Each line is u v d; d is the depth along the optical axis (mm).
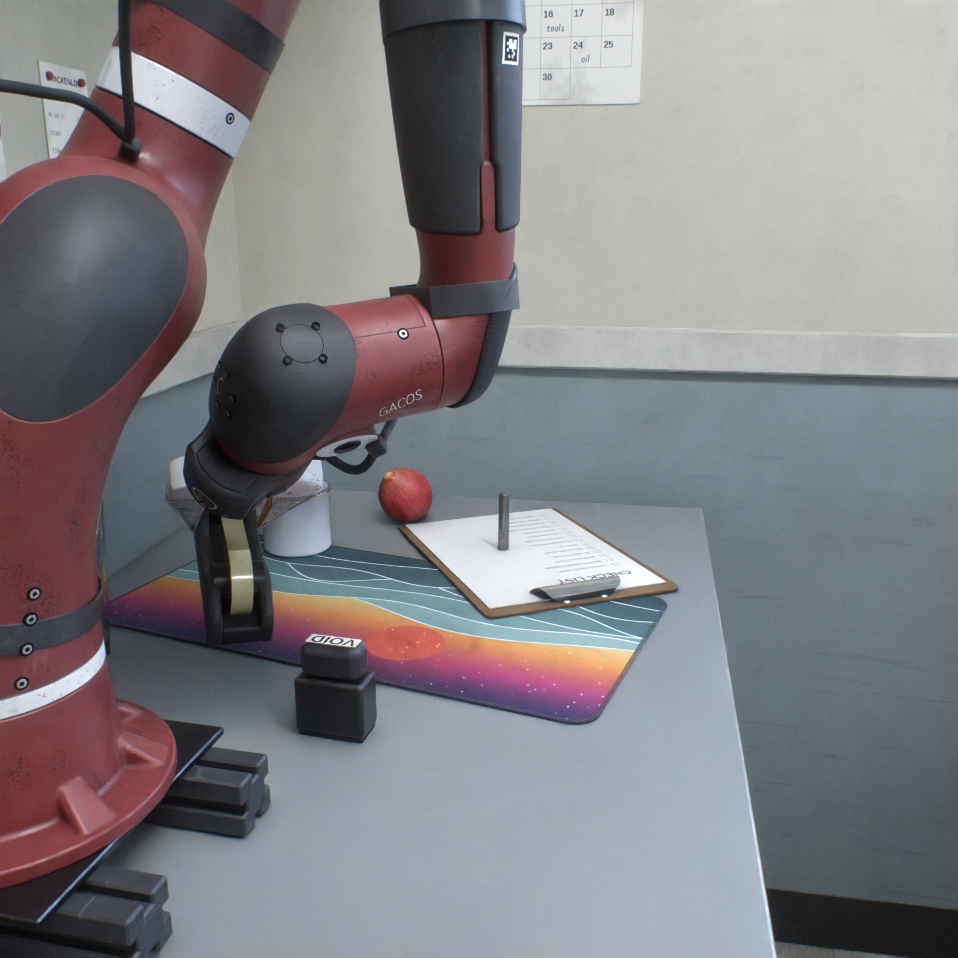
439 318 653
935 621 1370
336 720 746
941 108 1194
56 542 524
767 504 1365
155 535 1198
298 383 597
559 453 1397
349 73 1303
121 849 625
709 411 1344
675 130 1253
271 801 676
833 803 1473
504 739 755
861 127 1215
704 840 634
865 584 1372
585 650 902
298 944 544
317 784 696
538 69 1260
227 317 1373
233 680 849
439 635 934
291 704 808
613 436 1377
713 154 1253
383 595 1030
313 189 1354
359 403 630
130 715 672
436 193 626
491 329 661
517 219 651
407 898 581
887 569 1361
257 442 632
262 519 921
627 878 598
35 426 487
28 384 479
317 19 1292
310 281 1391
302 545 1134
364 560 1133
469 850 624
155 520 1196
